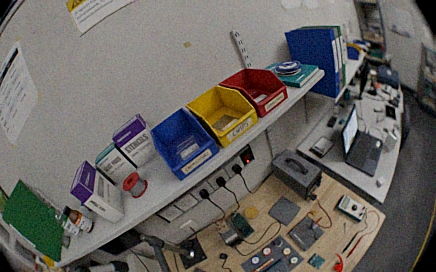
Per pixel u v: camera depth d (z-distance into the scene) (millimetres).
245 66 548
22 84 176
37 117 256
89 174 274
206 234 790
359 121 811
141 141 398
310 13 595
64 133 334
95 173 306
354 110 695
